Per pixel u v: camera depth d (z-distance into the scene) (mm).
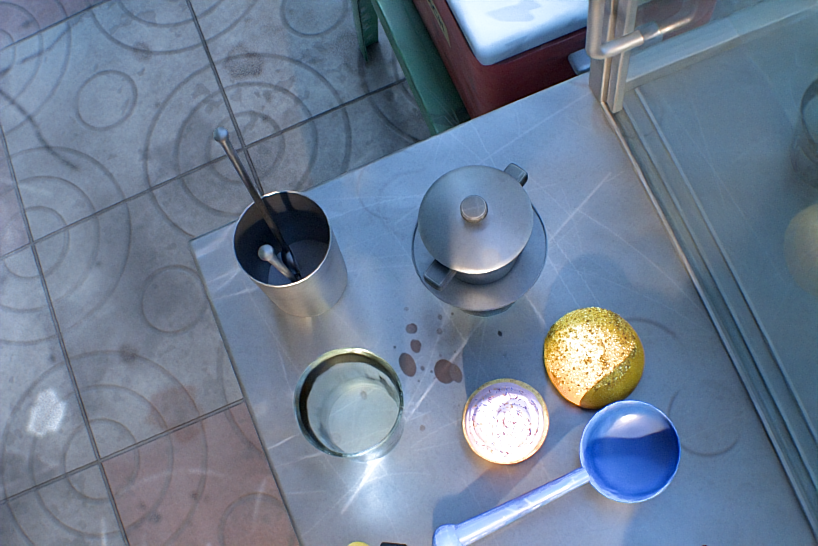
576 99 895
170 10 1945
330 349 856
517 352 840
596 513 799
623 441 804
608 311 821
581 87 897
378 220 883
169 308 1780
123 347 1770
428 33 1400
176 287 1789
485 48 1047
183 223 1820
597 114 889
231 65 1897
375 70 1863
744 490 792
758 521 784
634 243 855
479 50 1050
